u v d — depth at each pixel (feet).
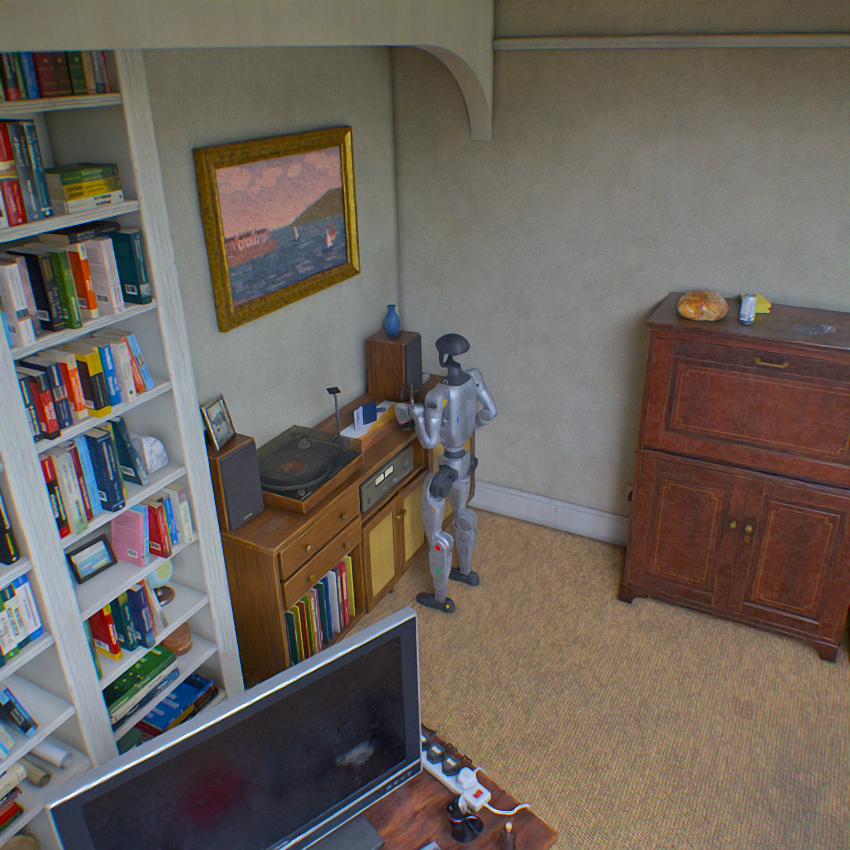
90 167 6.495
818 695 10.231
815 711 9.984
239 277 9.747
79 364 6.702
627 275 11.550
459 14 10.095
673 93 10.310
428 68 11.742
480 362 13.333
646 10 10.070
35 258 6.171
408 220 12.912
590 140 11.045
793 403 9.684
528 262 12.202
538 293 12.327
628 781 9.087
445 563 11.488
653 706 10.120
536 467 13.641
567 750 9.505
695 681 10.507
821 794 8.859
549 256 12.002
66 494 6.743
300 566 9.538
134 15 5.721
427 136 12.176
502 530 13.846
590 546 13.371
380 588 11.555
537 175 11.597
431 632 11.452
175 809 5.575
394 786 7.140
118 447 7.461
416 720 7.020
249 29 6.803
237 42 6.705
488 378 13.384
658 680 10.534
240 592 9.558
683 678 10.560
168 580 8.567
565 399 12.843
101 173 6.514
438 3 9.573
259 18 6.885
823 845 8.285
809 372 9.441
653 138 10.645
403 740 7.018
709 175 10.498
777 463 10.066
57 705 7.289
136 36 5.774
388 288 13.186
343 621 10.950
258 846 6.265
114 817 5.252
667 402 10.456
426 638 11.338
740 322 9.894
